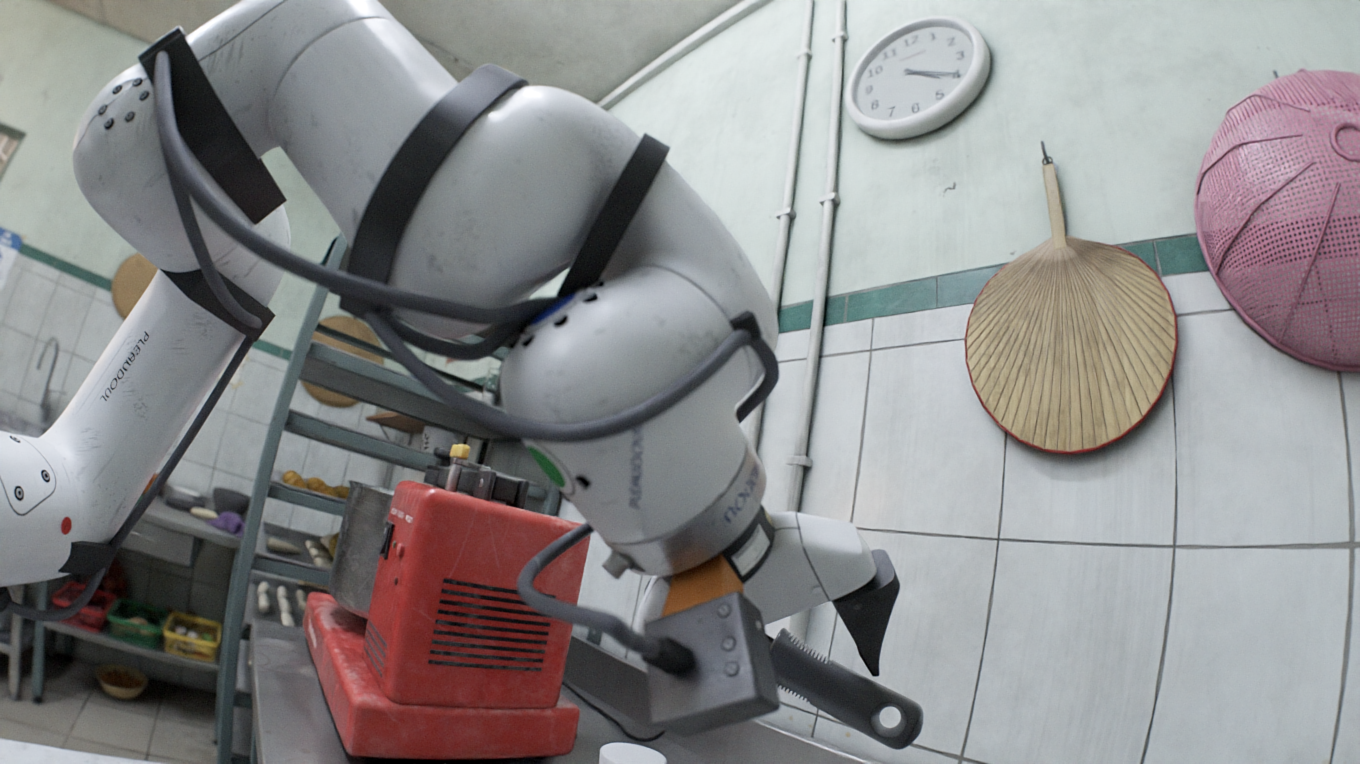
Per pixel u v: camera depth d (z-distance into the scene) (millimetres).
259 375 2022
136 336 223
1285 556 309
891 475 678
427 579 511
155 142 139
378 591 562
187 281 203
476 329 208
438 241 174
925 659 566
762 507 247
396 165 166
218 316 229
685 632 191
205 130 151
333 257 900
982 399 595
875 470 698
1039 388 546
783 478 805
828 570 242
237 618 740
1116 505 462
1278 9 347
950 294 685
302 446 2146
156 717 1306
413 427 2071
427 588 511
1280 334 342
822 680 299
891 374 722
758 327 211
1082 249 538
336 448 2255
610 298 193
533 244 196
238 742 778
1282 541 316
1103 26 568
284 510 2068
